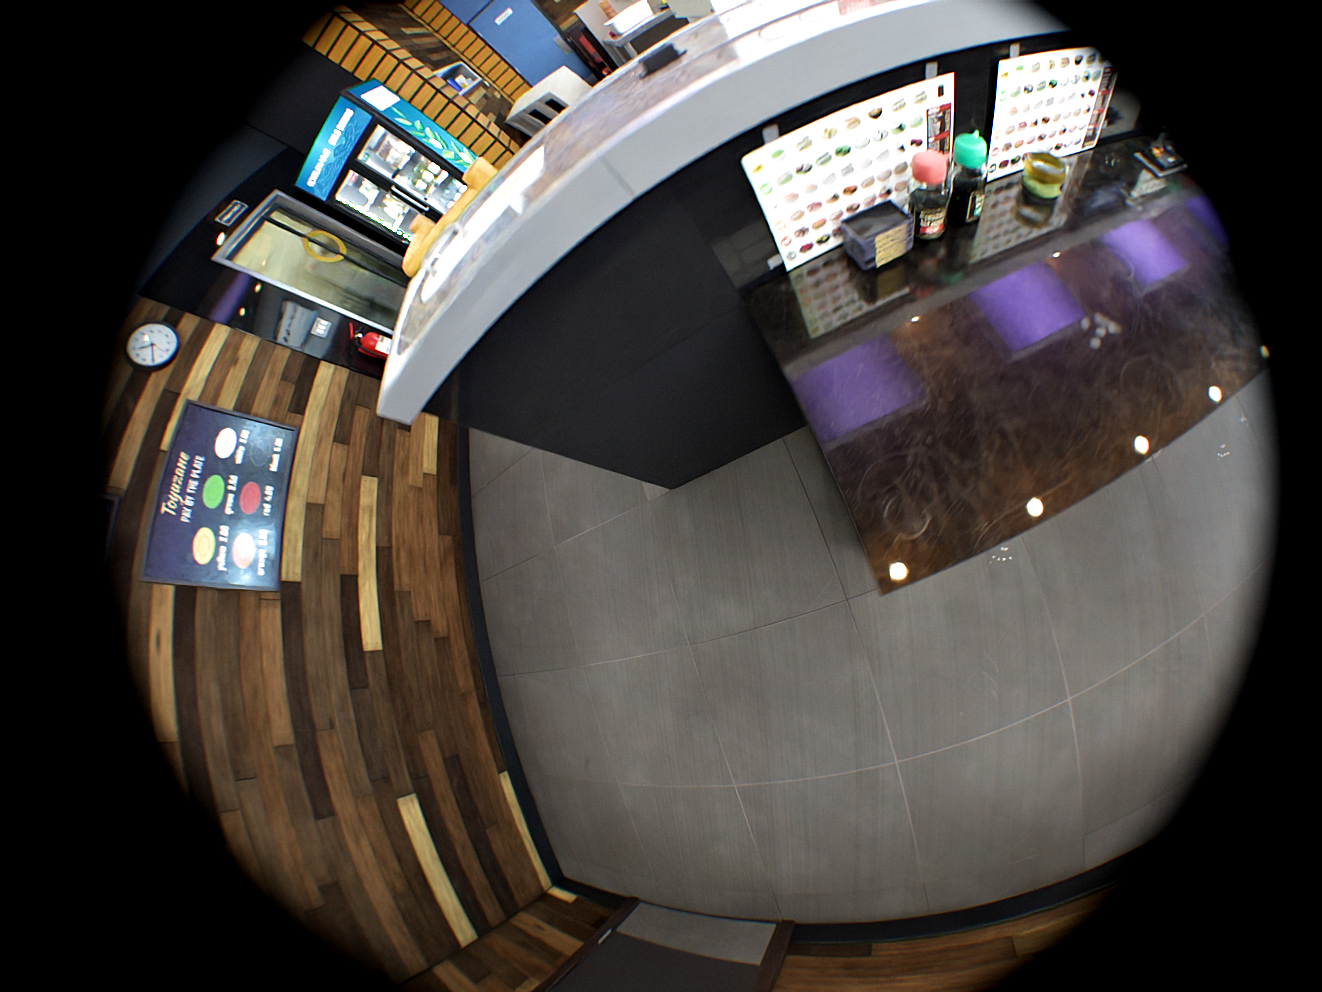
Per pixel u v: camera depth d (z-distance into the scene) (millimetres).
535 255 358
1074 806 456
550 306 460
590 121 320
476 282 359
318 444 1304
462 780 1248
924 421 381
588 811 1303
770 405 966
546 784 1456
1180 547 464
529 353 530
